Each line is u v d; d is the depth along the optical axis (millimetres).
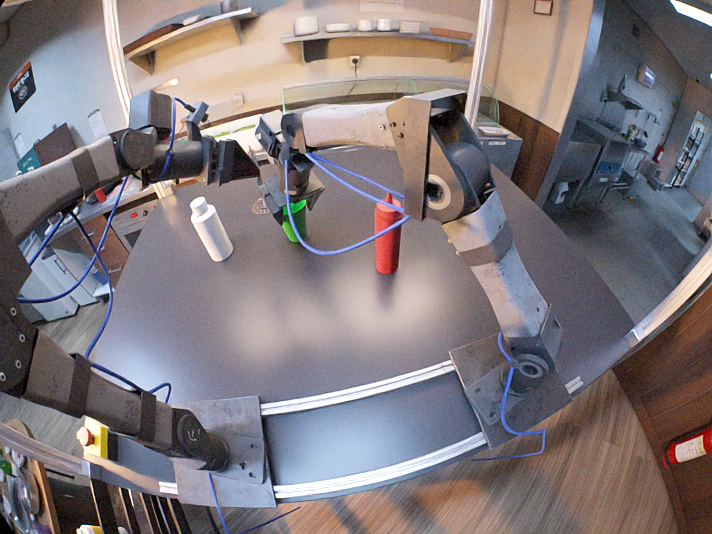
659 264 1933
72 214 129
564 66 1118
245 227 687
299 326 491
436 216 260
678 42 1048
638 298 1626
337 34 1084
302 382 415
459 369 417
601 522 589
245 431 321
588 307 532
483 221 245
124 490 267
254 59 1197
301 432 355
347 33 1094
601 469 820
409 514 805
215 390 381
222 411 336
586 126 1986
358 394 390
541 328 285
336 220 713
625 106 2222
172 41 823
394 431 366
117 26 287
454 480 916
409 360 454
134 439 142
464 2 1226
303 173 435
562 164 1870
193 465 220
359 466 324
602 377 1210
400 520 784
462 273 598
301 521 744
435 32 1266
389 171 909
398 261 585
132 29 627
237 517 690
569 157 1831
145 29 686
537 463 928
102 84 742
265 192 489
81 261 1149
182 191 840
